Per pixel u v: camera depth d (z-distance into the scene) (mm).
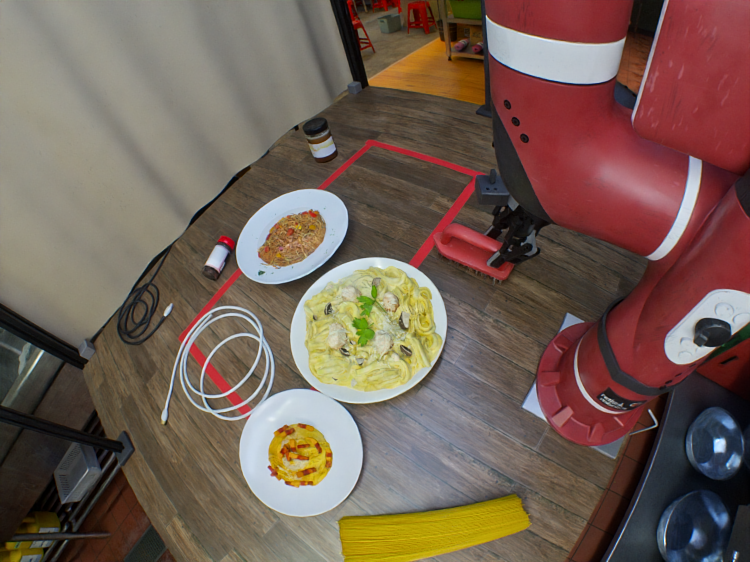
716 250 142
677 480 602
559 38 137
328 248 661
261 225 755
